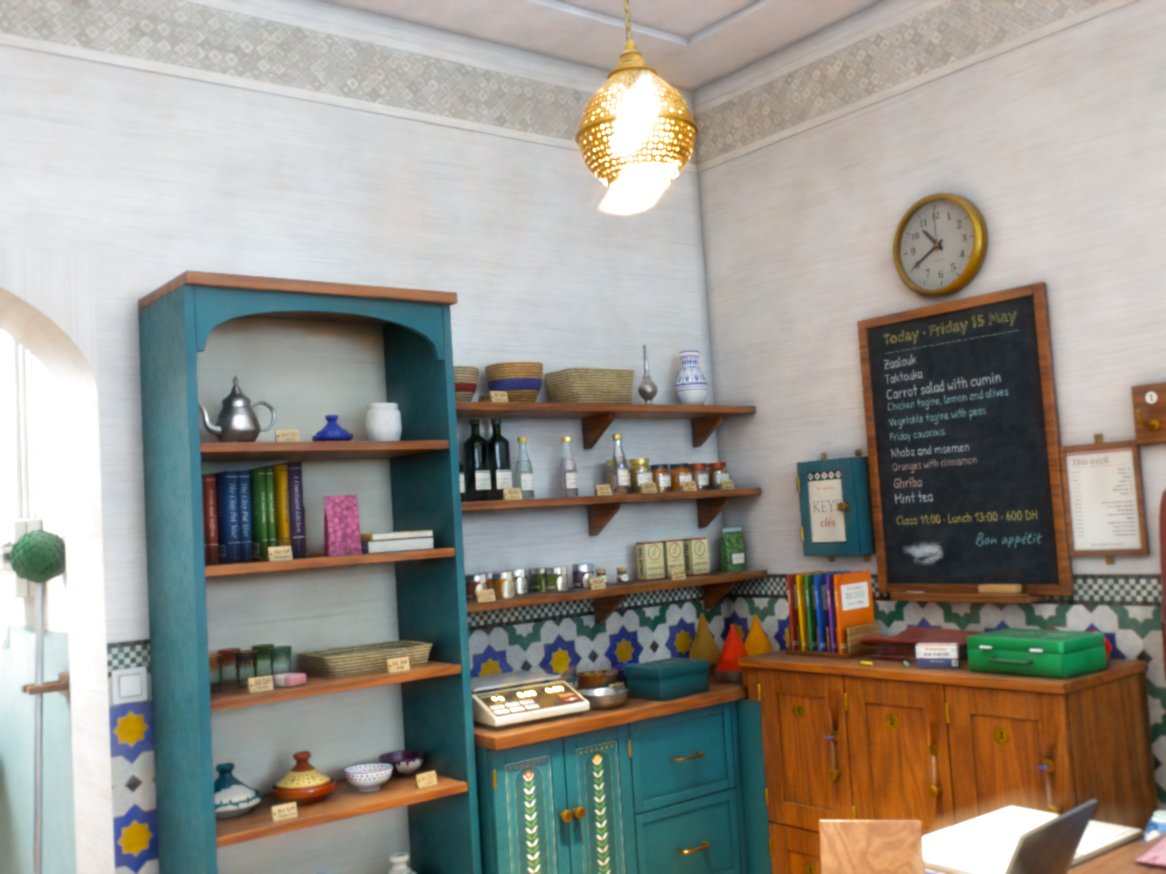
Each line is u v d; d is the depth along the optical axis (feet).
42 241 8.945
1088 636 8.942
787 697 10.751
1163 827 6.823
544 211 12.058
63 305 8.997
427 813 10.094
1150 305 9.325
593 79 12.662
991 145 10.465
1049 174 10.018
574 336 12.145
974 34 10.584
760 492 12.718
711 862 10.899
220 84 9.975
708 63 12.756
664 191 13.167
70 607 9.800
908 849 6.229
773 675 10.863
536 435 11.715
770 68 12.606
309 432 10.140
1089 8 9.701
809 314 12.187
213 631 9.443
